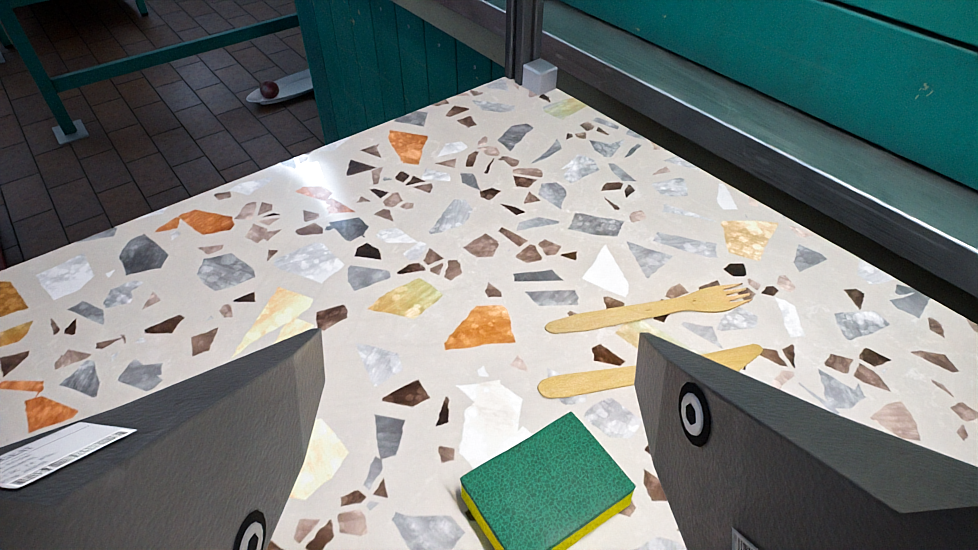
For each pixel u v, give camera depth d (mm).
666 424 89
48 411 395
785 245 509
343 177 577
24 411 395
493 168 587
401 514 347
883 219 540
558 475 339
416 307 460
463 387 409
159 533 60
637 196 556
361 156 602
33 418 391
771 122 629
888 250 586
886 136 580
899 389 408
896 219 531
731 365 419
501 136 627
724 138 637
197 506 66
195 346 433
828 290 472
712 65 697
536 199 553
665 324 448
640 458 372
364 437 382
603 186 567
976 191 546
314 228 524
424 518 346
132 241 512
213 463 69
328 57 1540
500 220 532
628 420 391
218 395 71
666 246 508
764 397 73
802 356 427
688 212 540
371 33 1292
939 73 523
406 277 482
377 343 435
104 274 484
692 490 82
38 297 467
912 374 416
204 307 459
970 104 515
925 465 56
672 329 445
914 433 384
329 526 342
